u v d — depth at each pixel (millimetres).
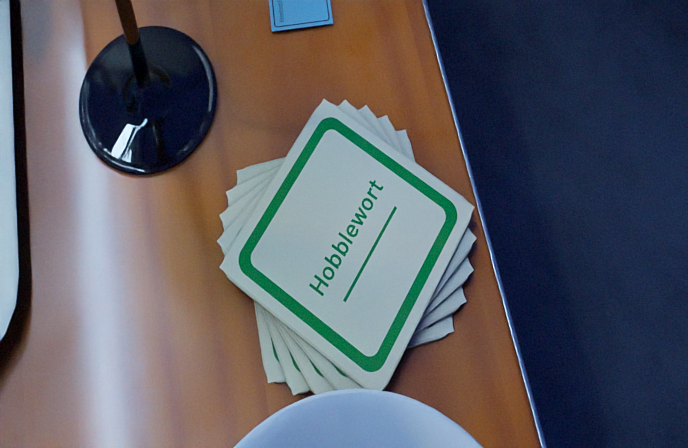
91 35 462
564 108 1603
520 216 1513
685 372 1407
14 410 382
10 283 390
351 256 403
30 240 414
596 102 1609
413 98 450
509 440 381
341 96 450
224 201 425
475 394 389
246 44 462
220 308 403
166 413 383
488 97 1609
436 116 446
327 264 401
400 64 459
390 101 449
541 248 1489
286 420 328
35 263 410
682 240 1501
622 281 1468
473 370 393
